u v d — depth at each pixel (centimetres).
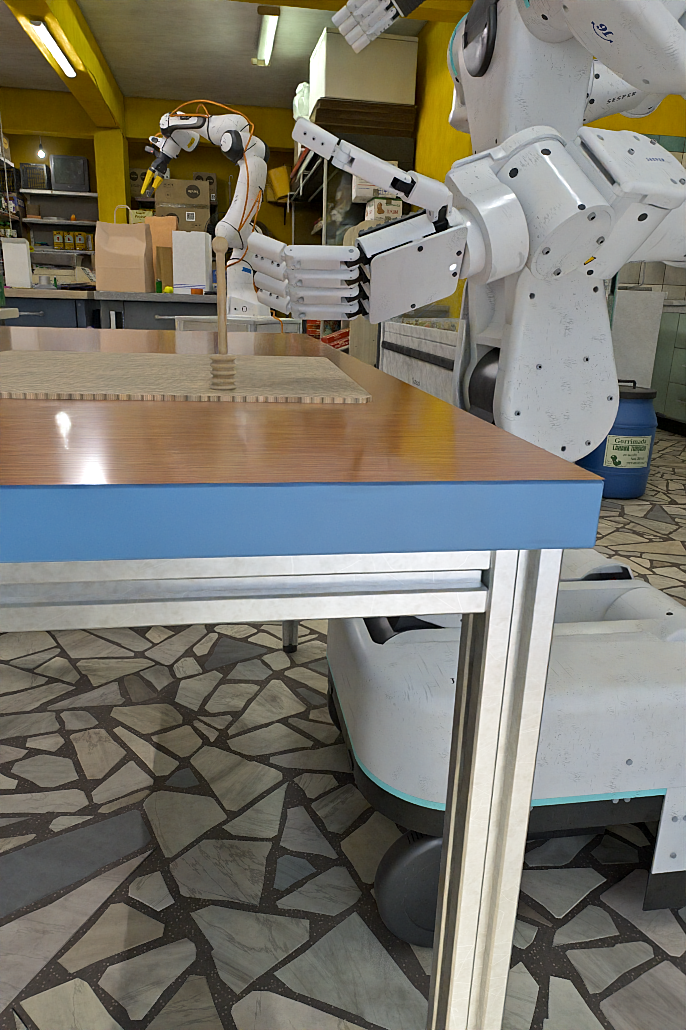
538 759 84.3
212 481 29.0
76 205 912.5
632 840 113.3
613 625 102.7
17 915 96.2
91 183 911.0
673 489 335.9
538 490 31.2
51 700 146.9
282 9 556.6
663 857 91.9
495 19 79.3
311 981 88.2
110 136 799.2
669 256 66.5
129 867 104.8
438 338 373.1
